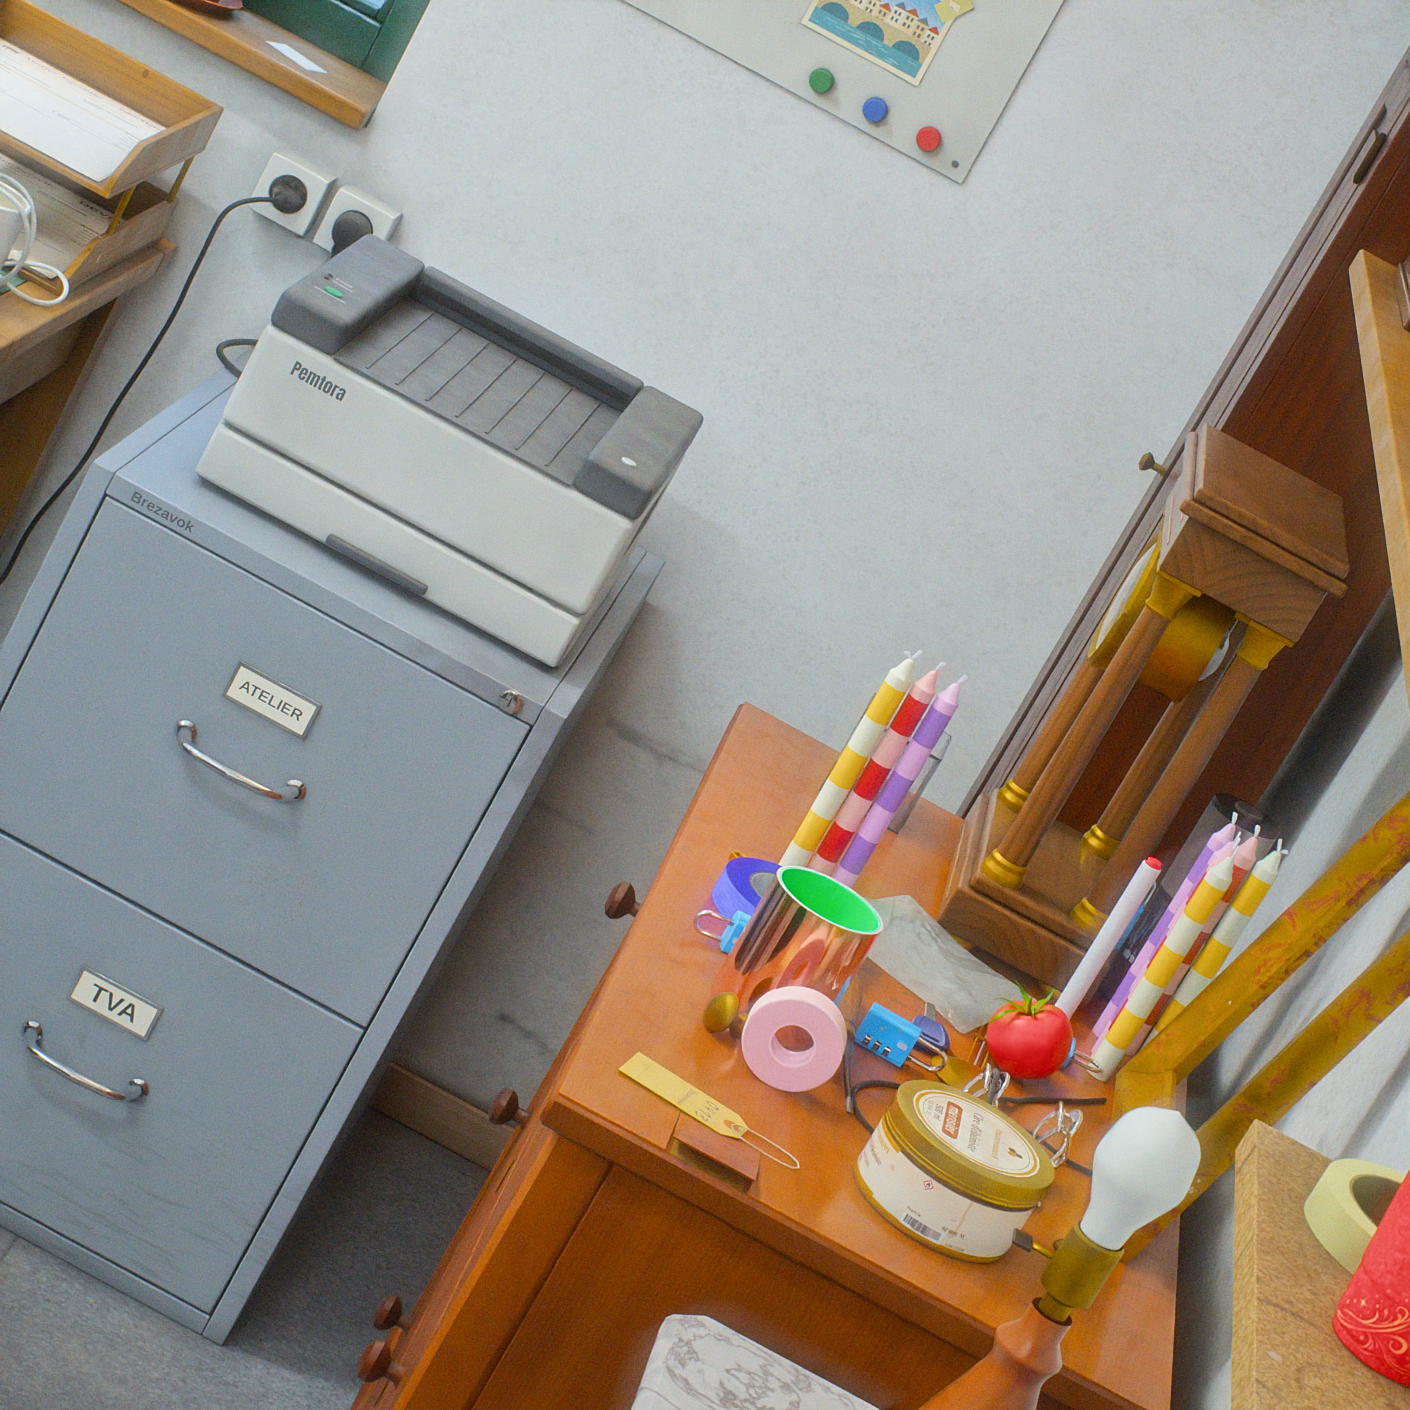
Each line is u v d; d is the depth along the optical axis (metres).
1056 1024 2.785
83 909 3.412
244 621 3.318
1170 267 3.739
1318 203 3.545
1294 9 3.657
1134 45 3.687
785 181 3.768
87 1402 3.323
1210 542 2.872
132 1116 3.460
